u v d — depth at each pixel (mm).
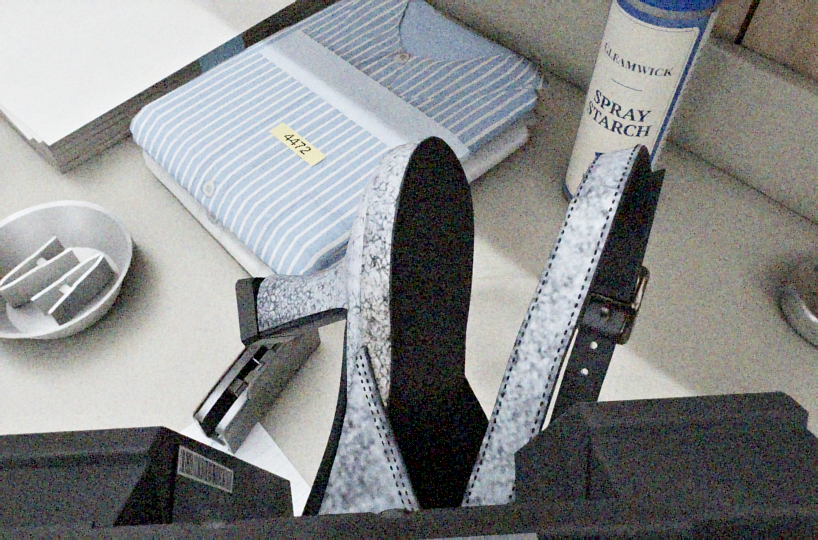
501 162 588
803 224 547
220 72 550
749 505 65
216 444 436
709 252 530
